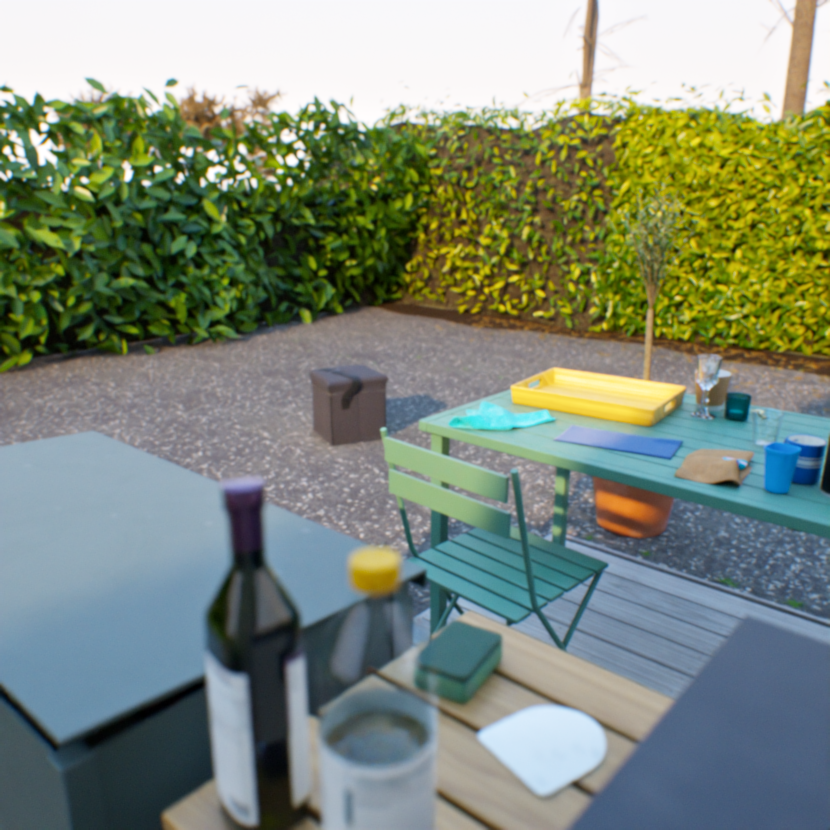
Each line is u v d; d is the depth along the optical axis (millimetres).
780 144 6245
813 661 637
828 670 625
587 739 722
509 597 1775
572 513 3351
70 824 651
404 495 1806
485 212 8323
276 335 7422
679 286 7022
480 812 642
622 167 7170
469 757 703
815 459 1676
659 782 506
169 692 694
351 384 4164
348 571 946
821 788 501
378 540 3089
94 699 674
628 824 473
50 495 1155
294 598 872
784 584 2751
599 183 7429
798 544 3061
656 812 482
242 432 4458
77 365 6143
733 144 6486
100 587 877
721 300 6813
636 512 3057
